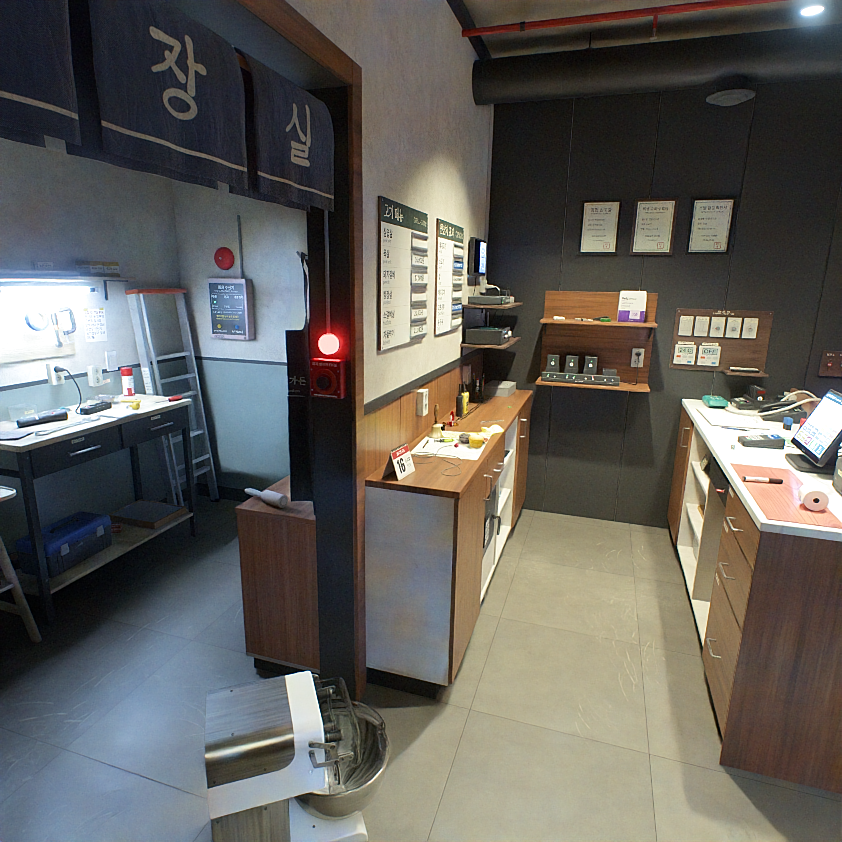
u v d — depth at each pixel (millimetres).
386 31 1934
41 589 2629
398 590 2175
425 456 2401
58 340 3033
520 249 3754
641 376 3688
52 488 3139
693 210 3380
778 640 1813
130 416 2999
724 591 2122
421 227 2435
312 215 1826
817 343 3353
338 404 1953
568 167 3554
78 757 1949
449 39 2608
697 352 3556
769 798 1843
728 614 2035
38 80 839
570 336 3769
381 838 1687
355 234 1807
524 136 3591
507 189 3695
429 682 2239
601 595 3026
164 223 3743
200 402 3970
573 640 2640
